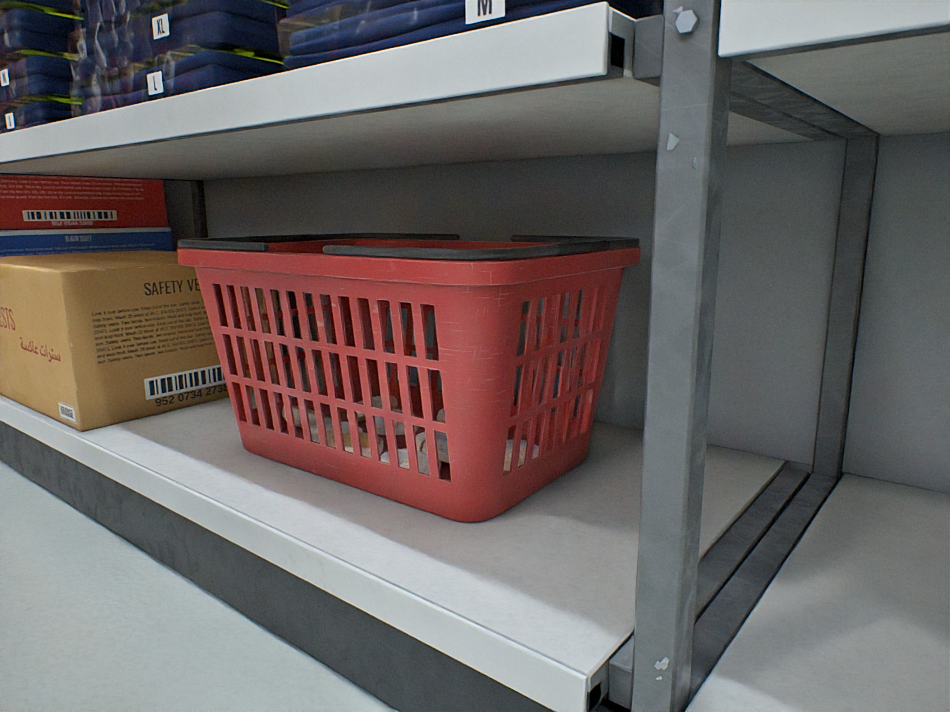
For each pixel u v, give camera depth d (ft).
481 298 1.661
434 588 1.580
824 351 2.204
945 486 2.089
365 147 2.292
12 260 3.255
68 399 2.750
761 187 2.278
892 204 2.053
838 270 2.134
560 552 1.744
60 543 2.629
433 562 1.698
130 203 4.337
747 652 1.344
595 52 1.046
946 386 2.044
